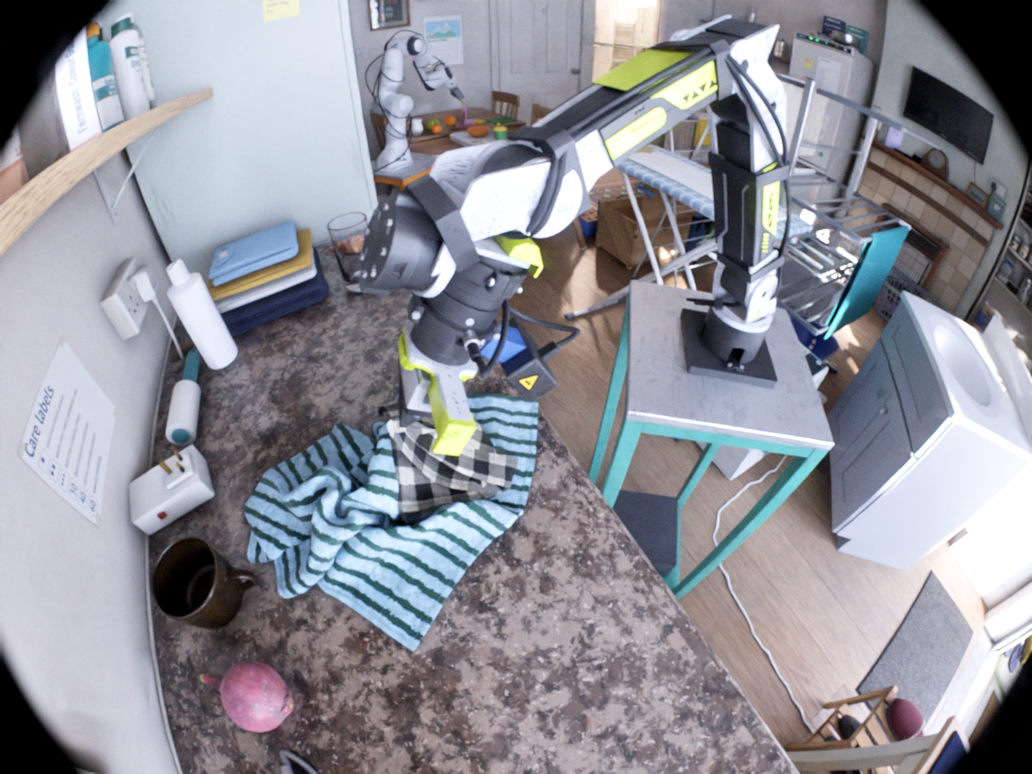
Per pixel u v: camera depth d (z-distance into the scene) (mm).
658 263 2573
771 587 1226
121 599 324
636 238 2344
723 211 416
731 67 226
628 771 290
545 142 234
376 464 434
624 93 221
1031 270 1271
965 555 1100
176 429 508
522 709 337
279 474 479
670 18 2885
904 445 938
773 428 510
